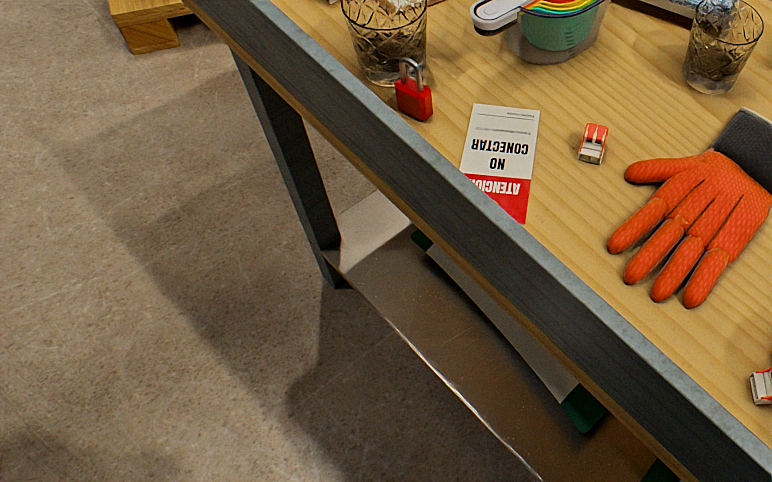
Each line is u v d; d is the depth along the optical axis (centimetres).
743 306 68.3
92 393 125.0
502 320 122.8
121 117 161.3
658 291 66.0
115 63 170.4
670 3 90.3
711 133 81.9
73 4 179.3
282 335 137.6
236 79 174.4
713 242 70.1
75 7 178.8
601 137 74.7
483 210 56.2
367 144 66.0
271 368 133.4
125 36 167.8
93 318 132.9
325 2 83.2
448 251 67.9
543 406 122.0
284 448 125.4
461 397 120.4
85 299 134.8
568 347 60.3
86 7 179.5
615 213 72.2
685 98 84.7
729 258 69.7
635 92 83.7
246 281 143.0
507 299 64.2
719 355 64.5
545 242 68.5
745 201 73.3
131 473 118.6
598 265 68.0
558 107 79.9
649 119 81.4
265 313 139.7
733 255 70.0
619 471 117.7
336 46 79.2
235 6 69.6
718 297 68.4
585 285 53.7
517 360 126.2
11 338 128.0
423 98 71.8
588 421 116.3
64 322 131.5
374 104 60.7
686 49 90.4
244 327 137.2
